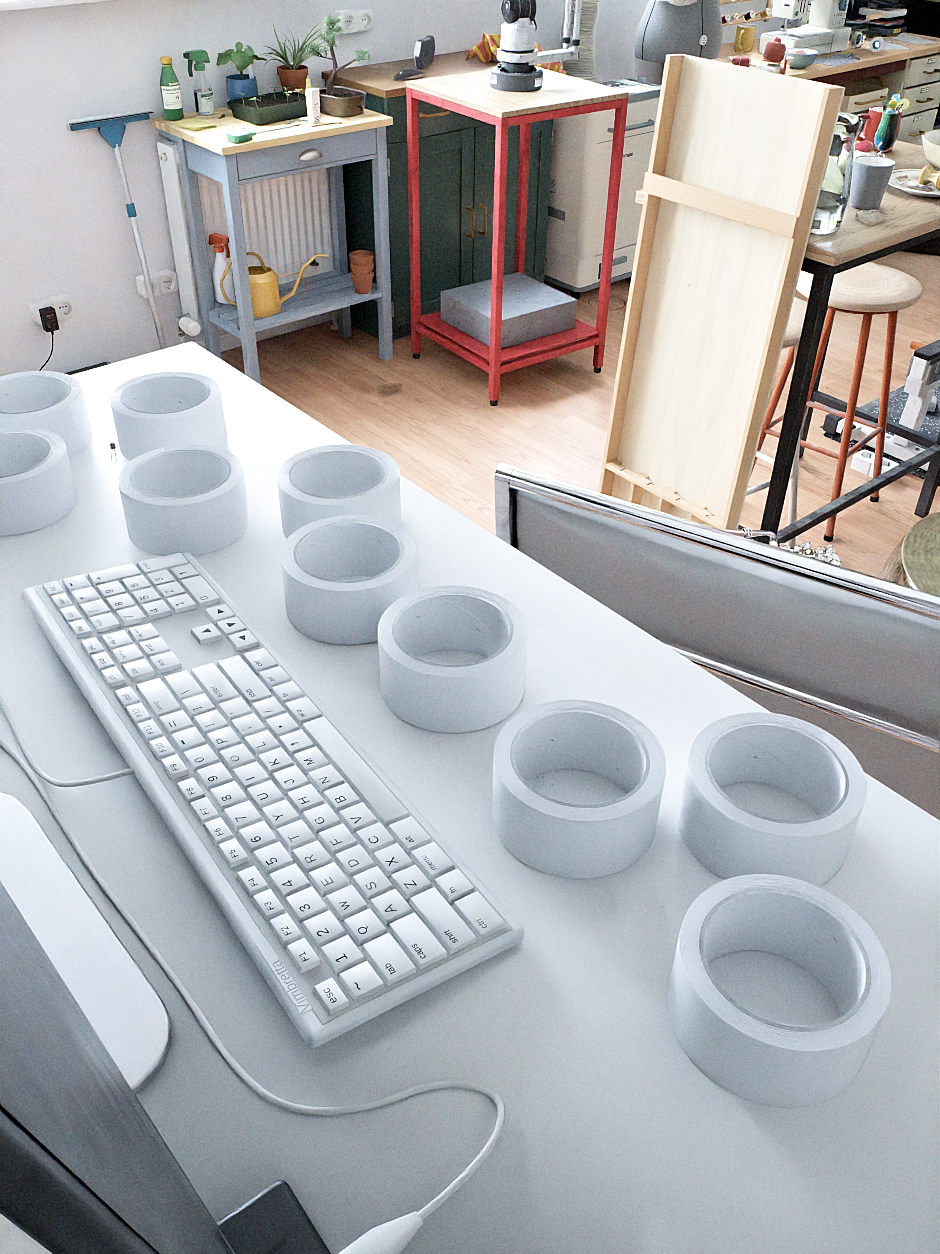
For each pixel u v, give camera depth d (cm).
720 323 232.0
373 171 348.8
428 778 68.4
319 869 59.4
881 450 303.0
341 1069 52.8
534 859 62.3
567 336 367.9
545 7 411.3
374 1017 55.1
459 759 69.8
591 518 104.2
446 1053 53.6
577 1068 53.0
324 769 66.1
